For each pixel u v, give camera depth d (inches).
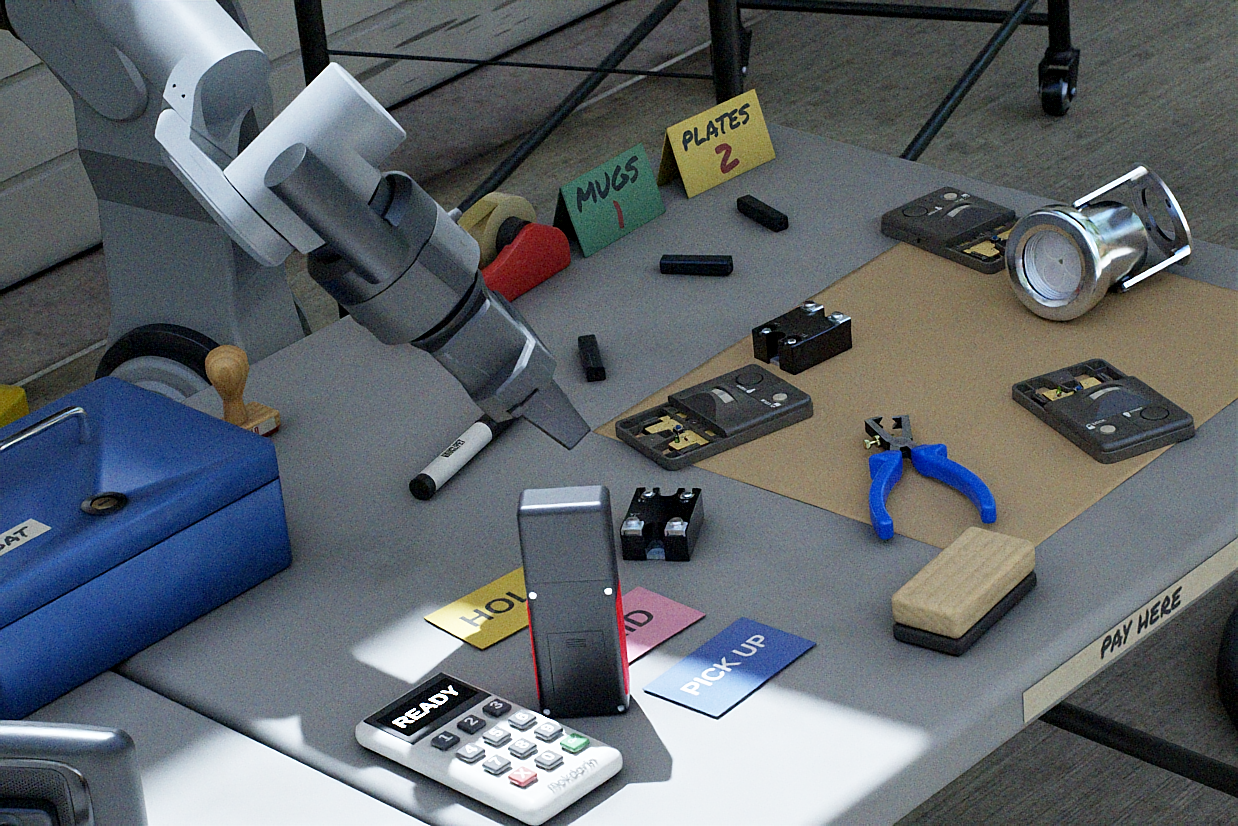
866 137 187.35
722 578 89.83
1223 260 103.43
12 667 86.25
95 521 87.92
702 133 111.44
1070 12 200.39
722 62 140.23
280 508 91.61
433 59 146.05
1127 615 87.15
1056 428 94.96
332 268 84.95
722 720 83.89
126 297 110.37
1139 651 139.35
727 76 140.48
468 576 91.18
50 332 175.55
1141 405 94.61
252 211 83.65
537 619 83.30
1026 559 87.12
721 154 111.90
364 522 94.31
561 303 105.19
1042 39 197.19
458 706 84.06
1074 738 134.29
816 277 105.08
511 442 97.58
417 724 83.50
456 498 95.00
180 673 88.25
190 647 89.34
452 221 86.22
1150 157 181.49
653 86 196.59
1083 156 182.42
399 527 93.87
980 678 84.44
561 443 88.73
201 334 110.01
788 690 84.79
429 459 97.15
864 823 81.04
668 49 201.32
